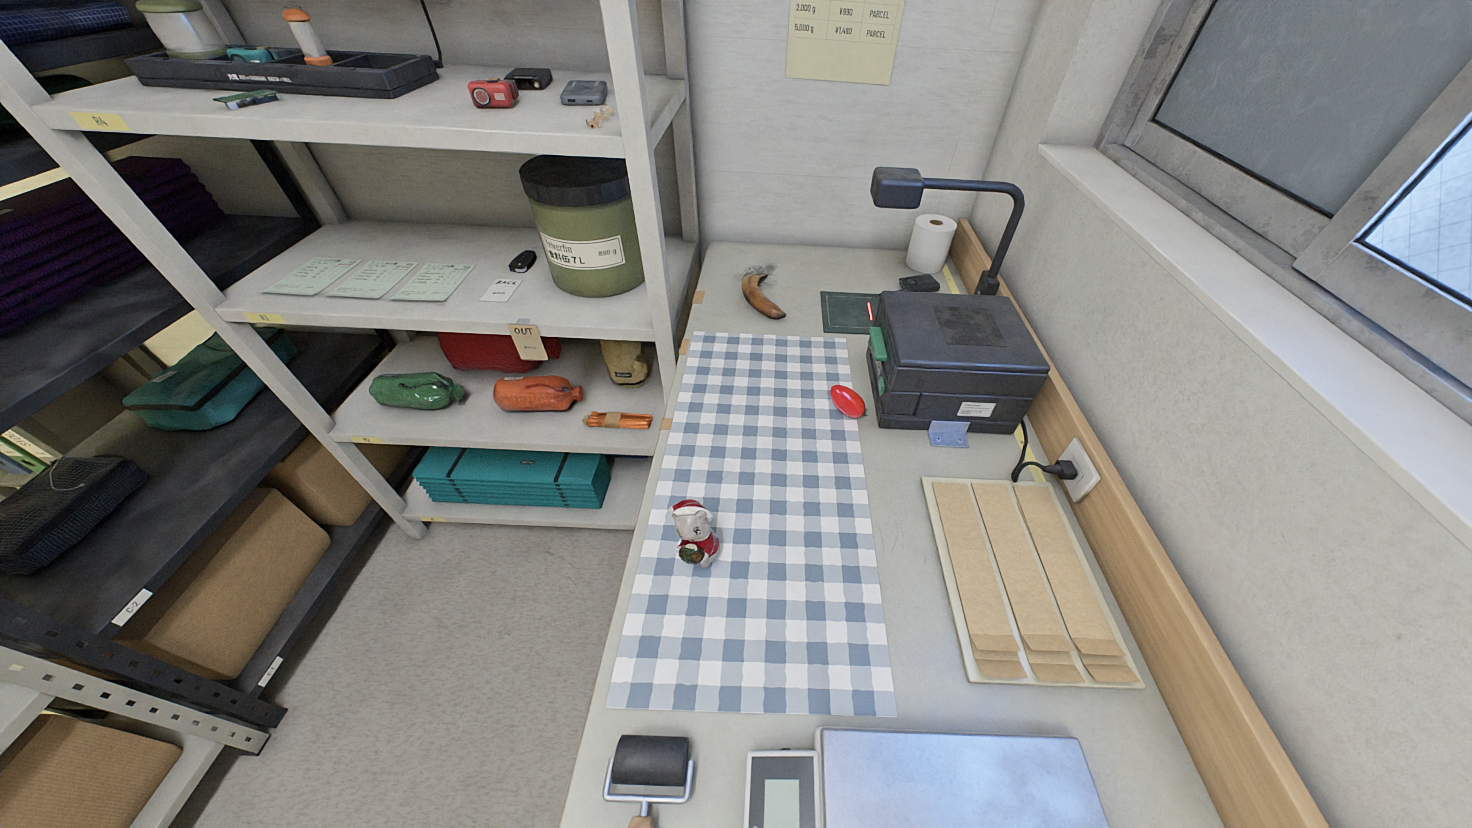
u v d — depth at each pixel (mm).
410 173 1139
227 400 1169
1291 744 422
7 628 740
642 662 525
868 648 545
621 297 1007
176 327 1478
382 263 1061
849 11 910
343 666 1264
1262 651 450
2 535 884
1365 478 379
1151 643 539
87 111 688
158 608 990
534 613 1379
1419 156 437
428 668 1269
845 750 439
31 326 866
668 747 444
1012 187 825
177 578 1034
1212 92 687
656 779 432
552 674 1271
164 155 1124
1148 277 607
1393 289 451
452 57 977
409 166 1128
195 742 1036
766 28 932
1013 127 977
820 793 426
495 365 1307
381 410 1237
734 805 444
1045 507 677
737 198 1161
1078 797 422
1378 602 367
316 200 1142
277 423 1193
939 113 1025
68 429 1469
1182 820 450
